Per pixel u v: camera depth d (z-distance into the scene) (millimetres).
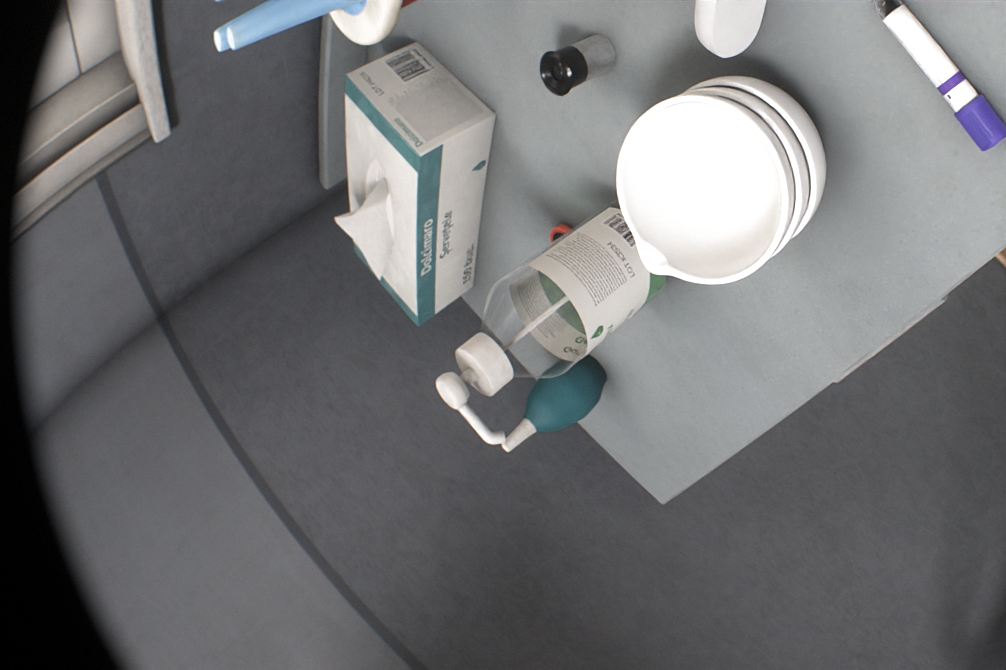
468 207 553
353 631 499
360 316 666
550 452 706
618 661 618
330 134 598
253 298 601
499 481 661
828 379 454
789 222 320
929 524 893
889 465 913
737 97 314
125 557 384
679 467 621
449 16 468
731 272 339
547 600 619
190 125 423
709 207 362
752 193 351
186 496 461
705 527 747
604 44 396
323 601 498
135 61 329
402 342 679
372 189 535
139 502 422
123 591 364
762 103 318
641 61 396
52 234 311
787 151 314
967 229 344
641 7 375
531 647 584
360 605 517
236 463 512
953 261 358
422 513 601
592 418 663
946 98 299
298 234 666
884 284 390
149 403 476
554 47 427
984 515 945
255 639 435
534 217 537
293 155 594
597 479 717
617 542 690
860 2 309
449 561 590
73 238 341
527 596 611
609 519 699
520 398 720
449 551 595
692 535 735
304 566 505
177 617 393
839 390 939
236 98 460
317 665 460
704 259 354
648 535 711
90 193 340
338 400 609
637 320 532
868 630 767
